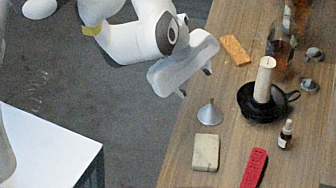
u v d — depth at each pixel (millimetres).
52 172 2088
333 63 2388
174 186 2075
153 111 3468
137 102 3499
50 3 1590
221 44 2424
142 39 1901
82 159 2120
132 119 3434
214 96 2285
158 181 2084
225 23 2486
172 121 3434
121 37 1923
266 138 2190
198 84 2313
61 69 3614
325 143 1783
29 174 2081
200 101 2271
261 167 2095
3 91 3515
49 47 3704
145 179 3229
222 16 2507
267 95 2189
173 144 2166
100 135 3371
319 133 2207
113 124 3413
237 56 2372
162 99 3515
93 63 3645
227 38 2421
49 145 2147
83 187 3193
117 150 3321
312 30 2479
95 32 1860
